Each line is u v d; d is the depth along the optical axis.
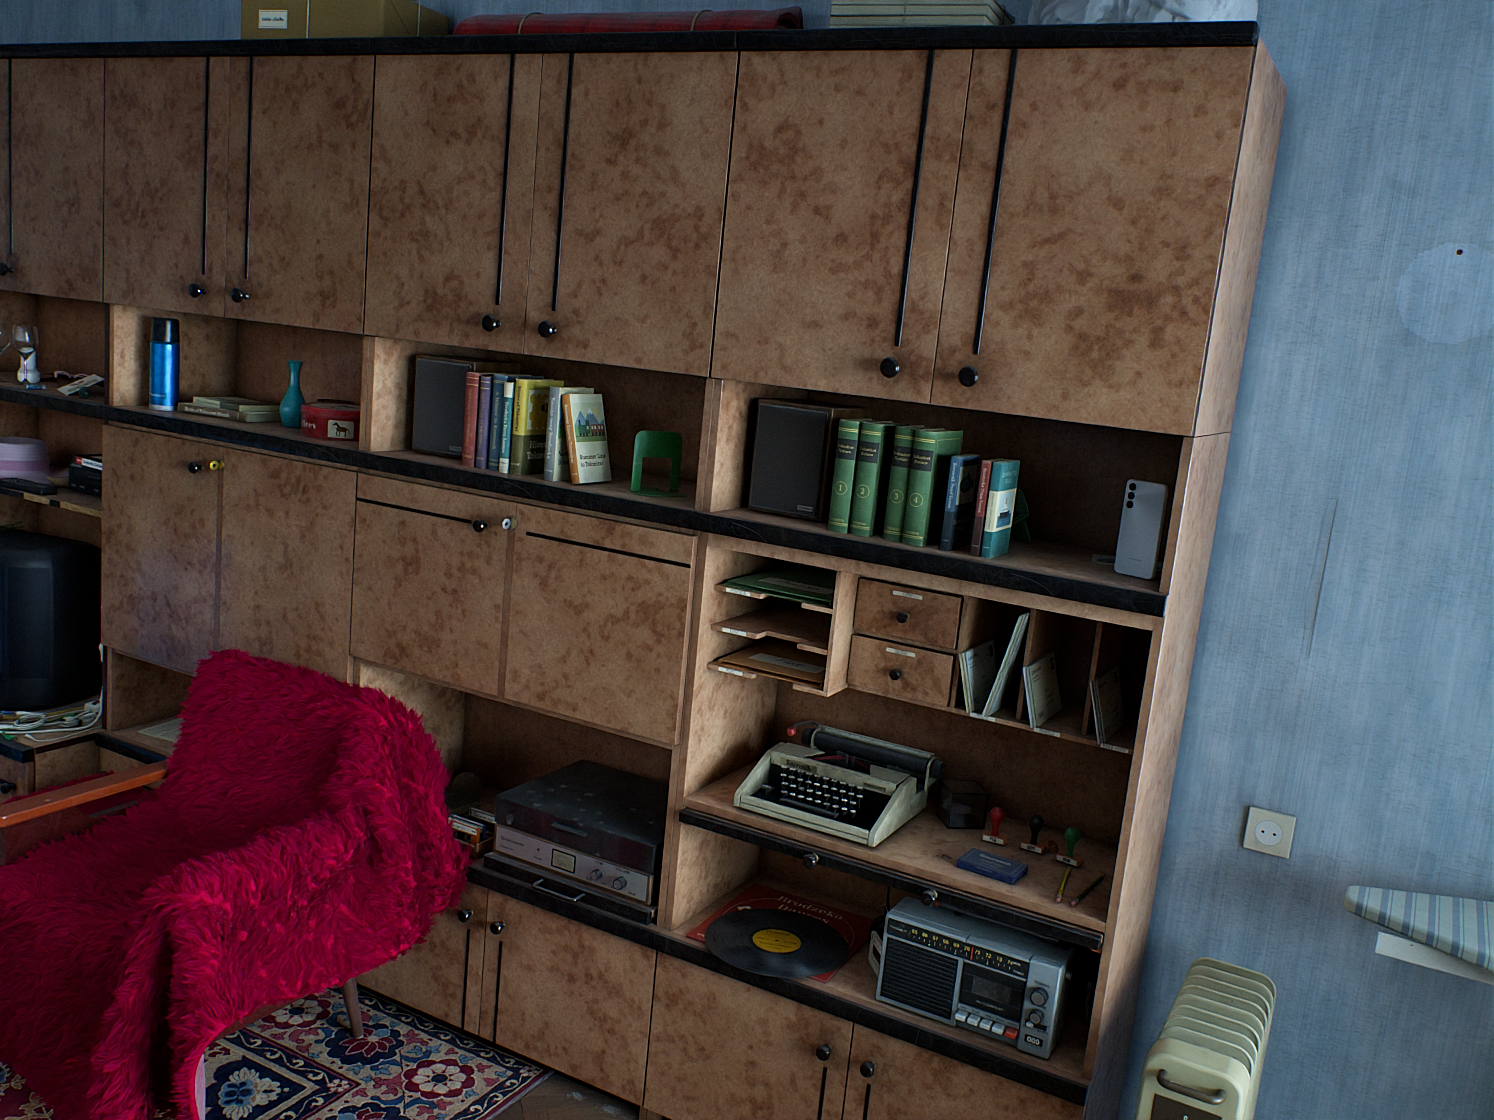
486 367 2.922
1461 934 2.075
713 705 2.671
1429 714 2.324
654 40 2.420
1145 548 2.240
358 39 2.762
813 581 2.679
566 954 2.795
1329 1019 2.465
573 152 2.552
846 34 2.240
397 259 2.799
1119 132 2.057
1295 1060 2.504
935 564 2.273
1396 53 2.231
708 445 2.506
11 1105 2.616
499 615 2.776
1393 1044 2.416
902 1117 2.447
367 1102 2.740
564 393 2.715
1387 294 2.279
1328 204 2.308
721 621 2.633
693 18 2.631
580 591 2.666
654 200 2.477
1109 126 2.063
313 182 2.890
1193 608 2.379
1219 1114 2.027
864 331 2.302
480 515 2.770
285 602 3.086
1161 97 2.021
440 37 2.658
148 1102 2.390
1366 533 2.339
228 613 3.186
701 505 2.528
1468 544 2.264
